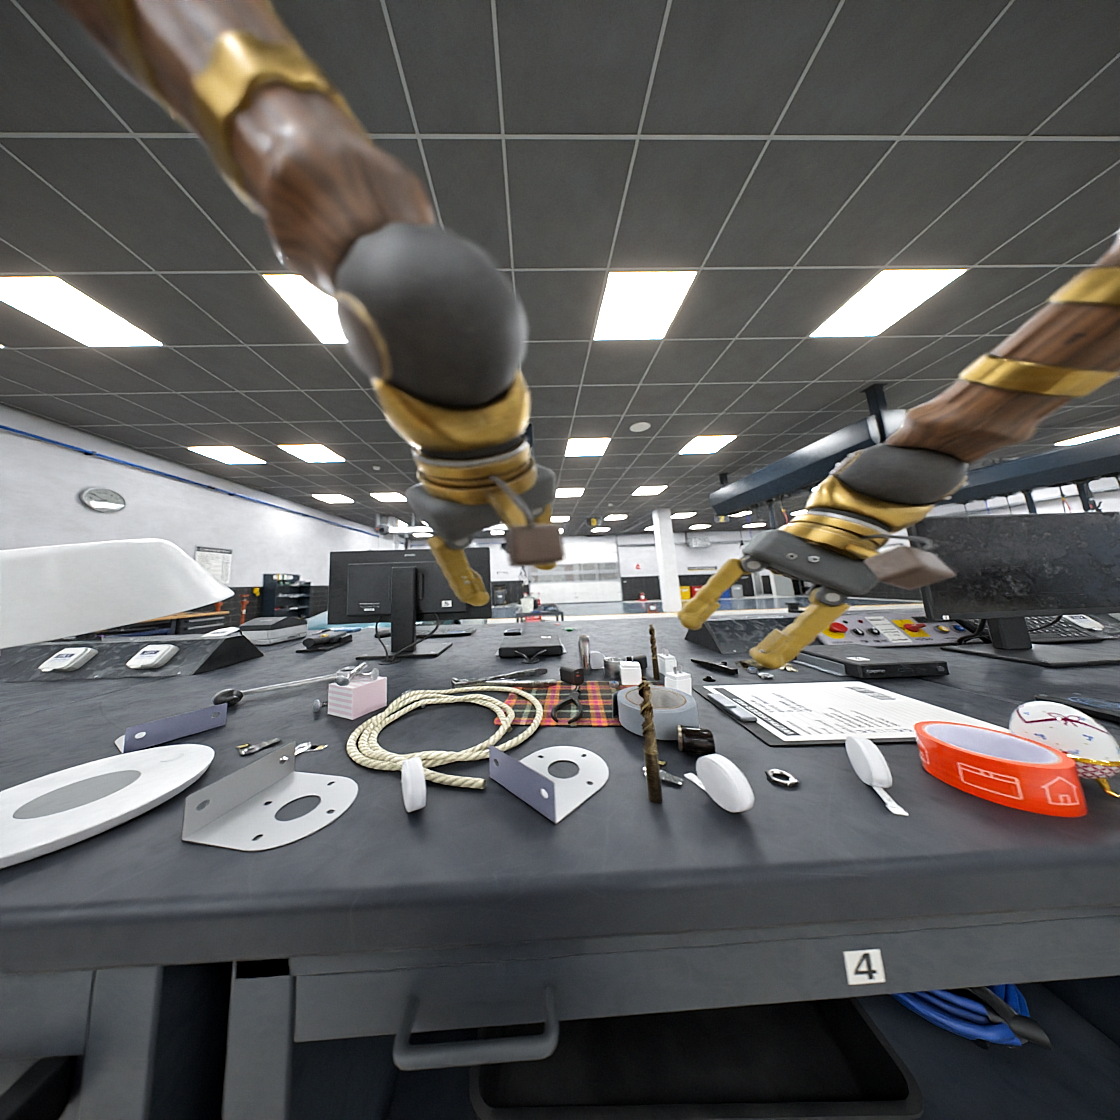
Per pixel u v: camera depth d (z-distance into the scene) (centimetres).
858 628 91.9
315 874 23.8
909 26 114.7
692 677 67.2
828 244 190.2
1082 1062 36.2
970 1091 34.4
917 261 202.5
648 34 114.6
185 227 170.2
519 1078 36.1
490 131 137.9
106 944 21.1
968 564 74.5
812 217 175.4
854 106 134.0
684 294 220.0
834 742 39.3
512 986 23.4
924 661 62.9
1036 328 16.6
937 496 22.8
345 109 10.8
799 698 53.4
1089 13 113.2
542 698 57.5
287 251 11.5
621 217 172.3
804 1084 35.1
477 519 18.8
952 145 147.4
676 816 28.4
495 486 16.7
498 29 112.5
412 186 11.4
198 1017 24.2
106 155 141.4
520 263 195.4
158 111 129.0
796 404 369.6
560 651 90.3
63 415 342.6
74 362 265.6
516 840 26.3
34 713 58.9
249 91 9.6
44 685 77.5
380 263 9.8
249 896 22.3
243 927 21.4
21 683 80.0
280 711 55.9
